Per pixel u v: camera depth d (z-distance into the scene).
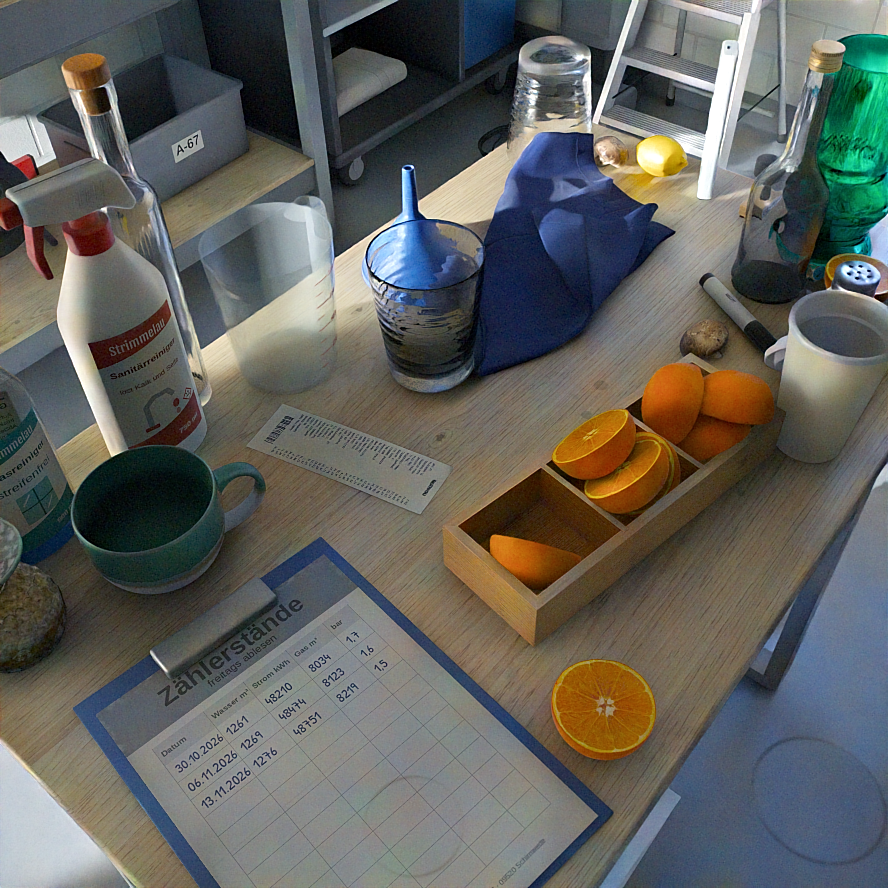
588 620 0.743
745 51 2.392
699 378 0.793
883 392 0.906
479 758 0.664
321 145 2.389
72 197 0.675
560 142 1.148
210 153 2.326
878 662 1.659
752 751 1.554
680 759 0.665
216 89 2.370
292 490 0.844
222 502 0.837
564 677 0.674
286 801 0.647
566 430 0.884
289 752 0.671
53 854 1.471
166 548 0.706
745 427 0.802
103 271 0.716
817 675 1.645
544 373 0.938
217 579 0.780
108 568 0.719
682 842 1.457
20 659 0.689
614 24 2.775
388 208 2.671
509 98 3.089
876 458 0.849
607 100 2.665
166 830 0.637
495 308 1.002
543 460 0.791
